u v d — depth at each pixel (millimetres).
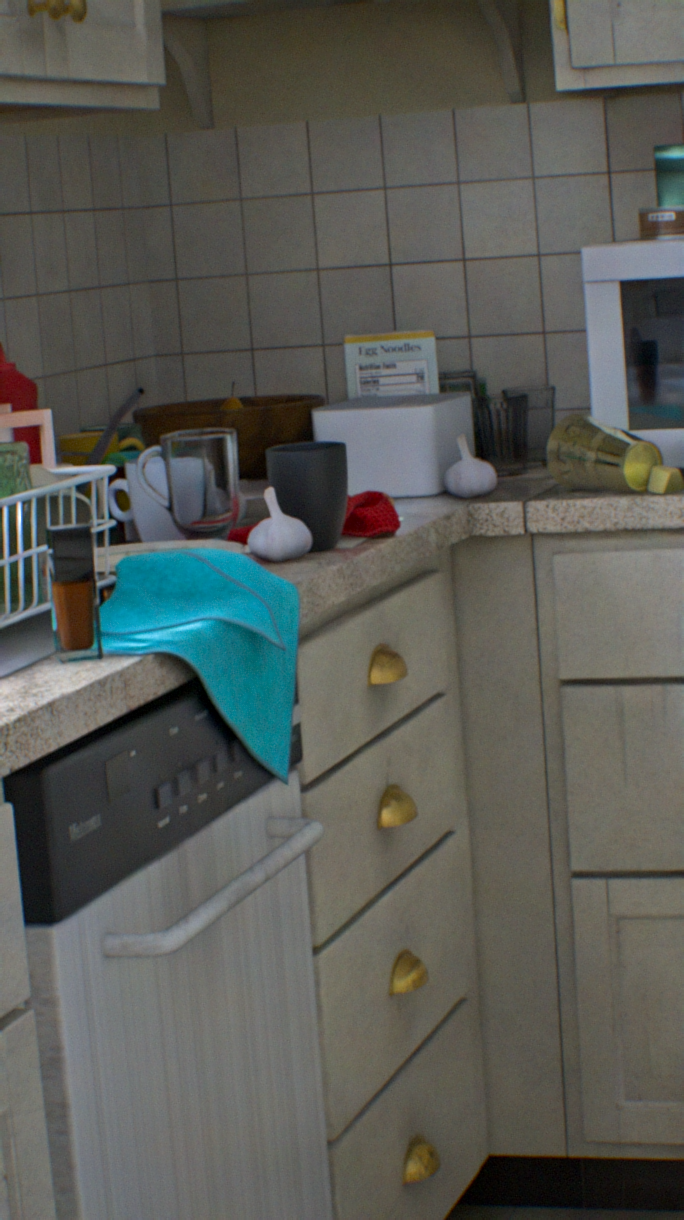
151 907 2199
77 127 3678
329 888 2663
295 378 3855
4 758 1920
